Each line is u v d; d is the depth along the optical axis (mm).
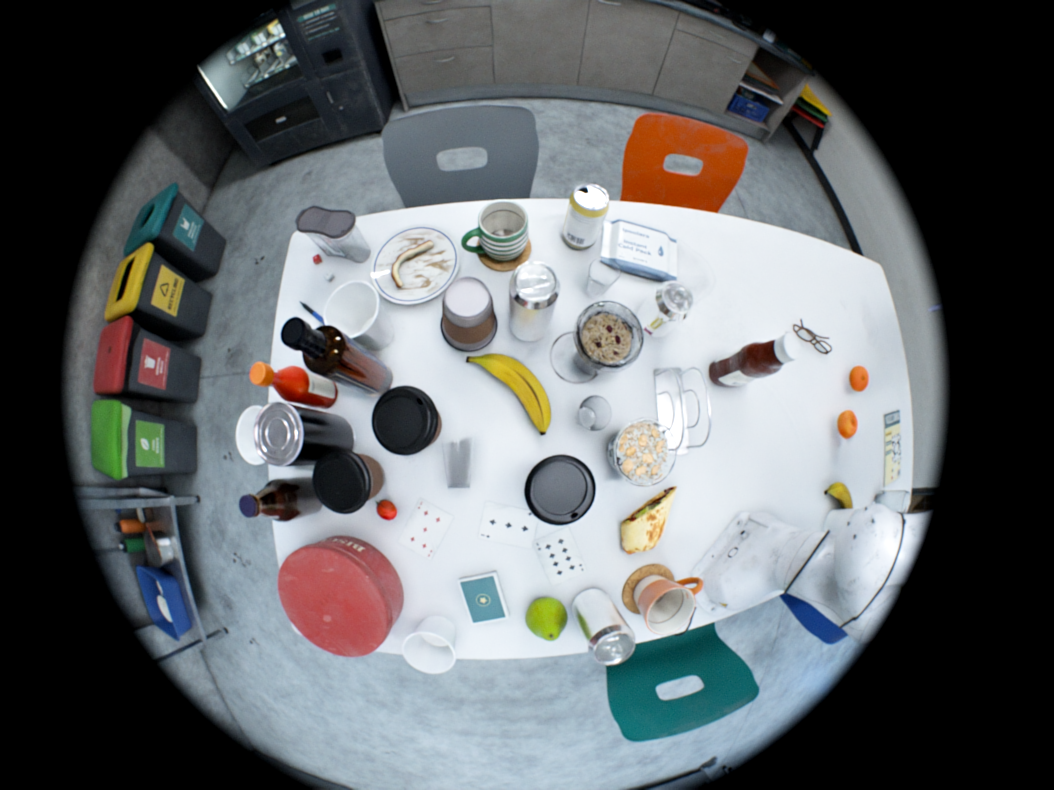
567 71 1367
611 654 372
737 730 975
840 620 230
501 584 544
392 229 653
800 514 546
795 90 976
